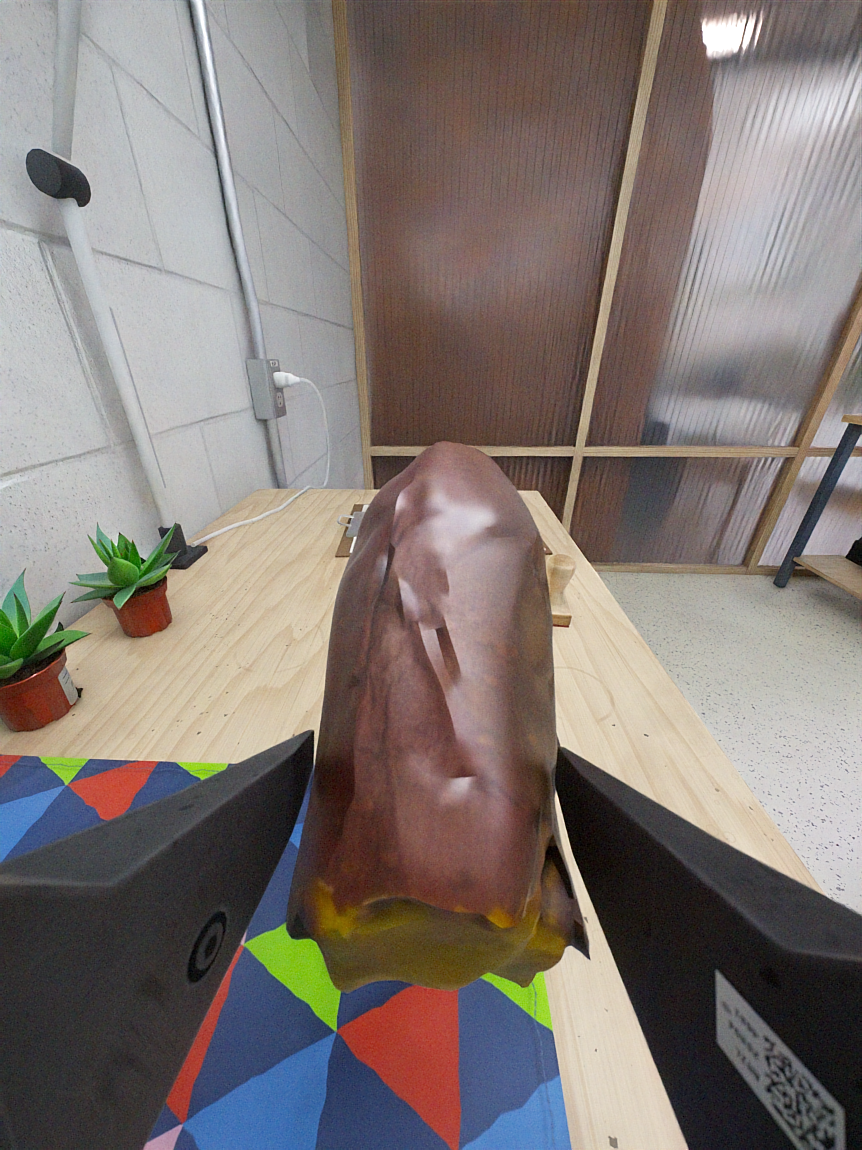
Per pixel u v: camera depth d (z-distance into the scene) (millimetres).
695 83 1494
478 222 1721
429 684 89
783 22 1874
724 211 13763
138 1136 51
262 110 878
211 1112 152
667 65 1478
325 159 1347
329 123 1385
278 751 86
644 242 1718
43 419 407
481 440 2142
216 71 655
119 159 495
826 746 1287
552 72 1504
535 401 2036
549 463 2176
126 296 510
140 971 50
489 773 81
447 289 1840
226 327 749
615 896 69
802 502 3323
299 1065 162
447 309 1876
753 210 13699
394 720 86
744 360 11035
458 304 1864
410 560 103
